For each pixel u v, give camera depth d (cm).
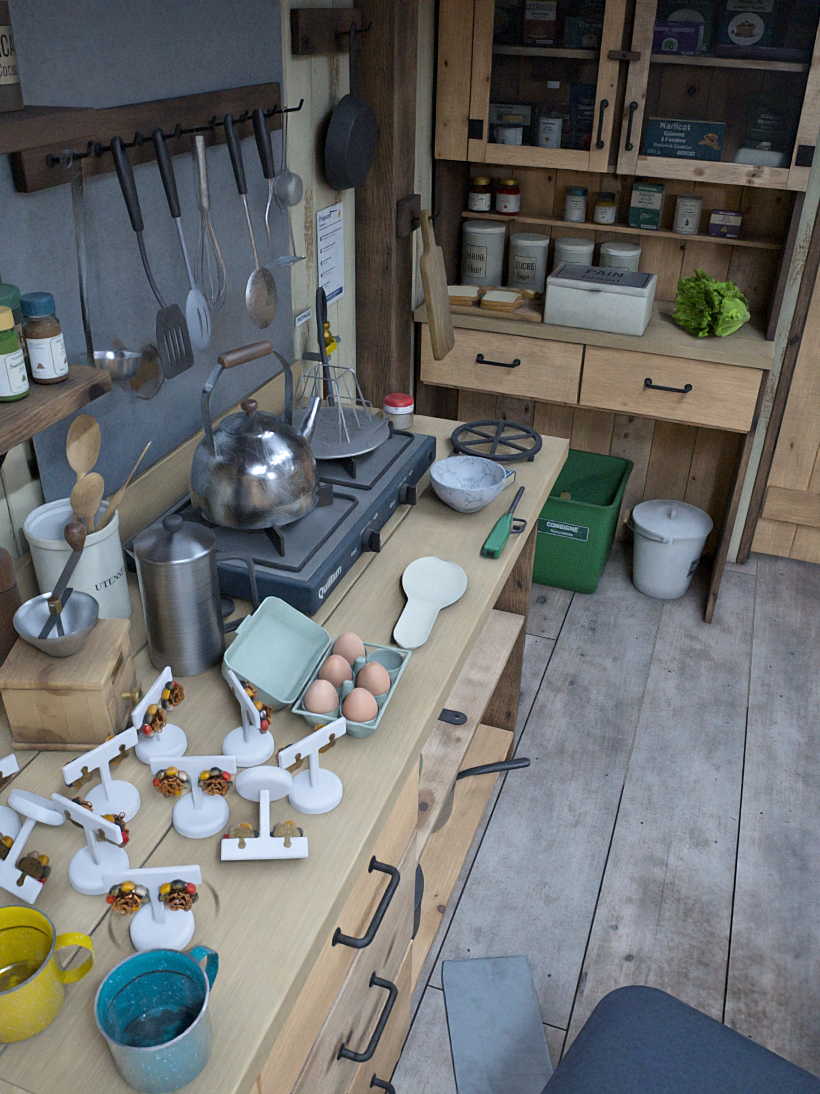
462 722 168.7
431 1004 176.3
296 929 87.8
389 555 146.8
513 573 203.2
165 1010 80.0
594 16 243.9
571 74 259.3
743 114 249.4
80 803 90.3
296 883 92.5
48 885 91.3
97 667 104.4
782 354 278.8
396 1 189.4
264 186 169.5
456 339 267.2
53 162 113.2
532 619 287.2
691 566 291.5
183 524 116.4
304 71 178.2
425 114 246.6
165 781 94.3
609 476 312.8
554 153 244.0
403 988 146.7
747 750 238.5
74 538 109.4
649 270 278.9
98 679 102.6
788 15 234.2
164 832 97.8
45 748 107.2
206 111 143.4
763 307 272.7
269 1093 90.8
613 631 282.6
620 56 226.1
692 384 250.0
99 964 83.9
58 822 91.0
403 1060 166.5
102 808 98.4
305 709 110.3
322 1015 103.9
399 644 125.3
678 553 286.1
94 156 121.0
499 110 262.7
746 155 234.3
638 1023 123.1
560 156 243.9
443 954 185.9
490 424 187.9
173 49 135.2
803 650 276.0
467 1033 171.0
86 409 133.6
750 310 274.5
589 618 288.2
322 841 97.2
